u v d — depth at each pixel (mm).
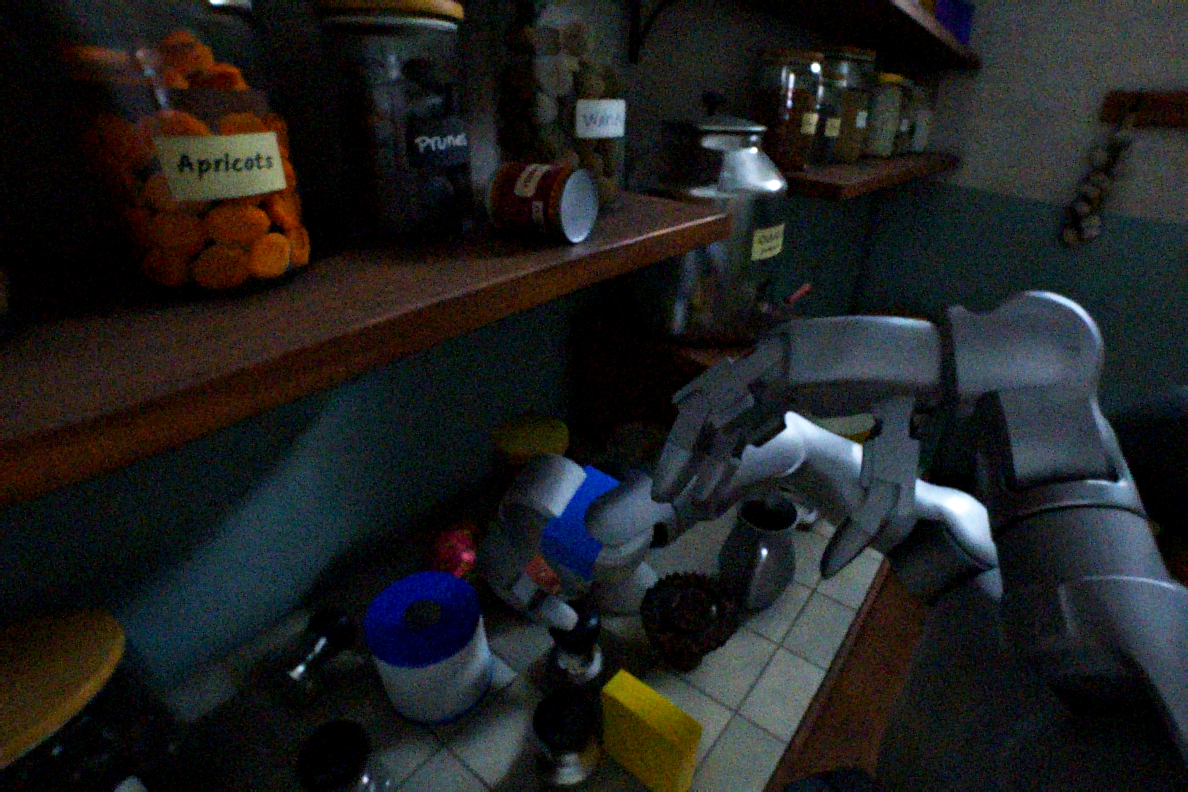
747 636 613
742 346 776
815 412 306
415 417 666
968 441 2150
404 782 450
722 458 326
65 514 404
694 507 384
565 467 373
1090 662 174
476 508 774
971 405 247
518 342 773
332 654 526
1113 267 1652
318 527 595
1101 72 1502
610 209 527
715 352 754
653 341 774
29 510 388
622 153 519
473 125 599
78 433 194
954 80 1726
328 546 613
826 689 554
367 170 382
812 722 522
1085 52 1506
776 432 331
